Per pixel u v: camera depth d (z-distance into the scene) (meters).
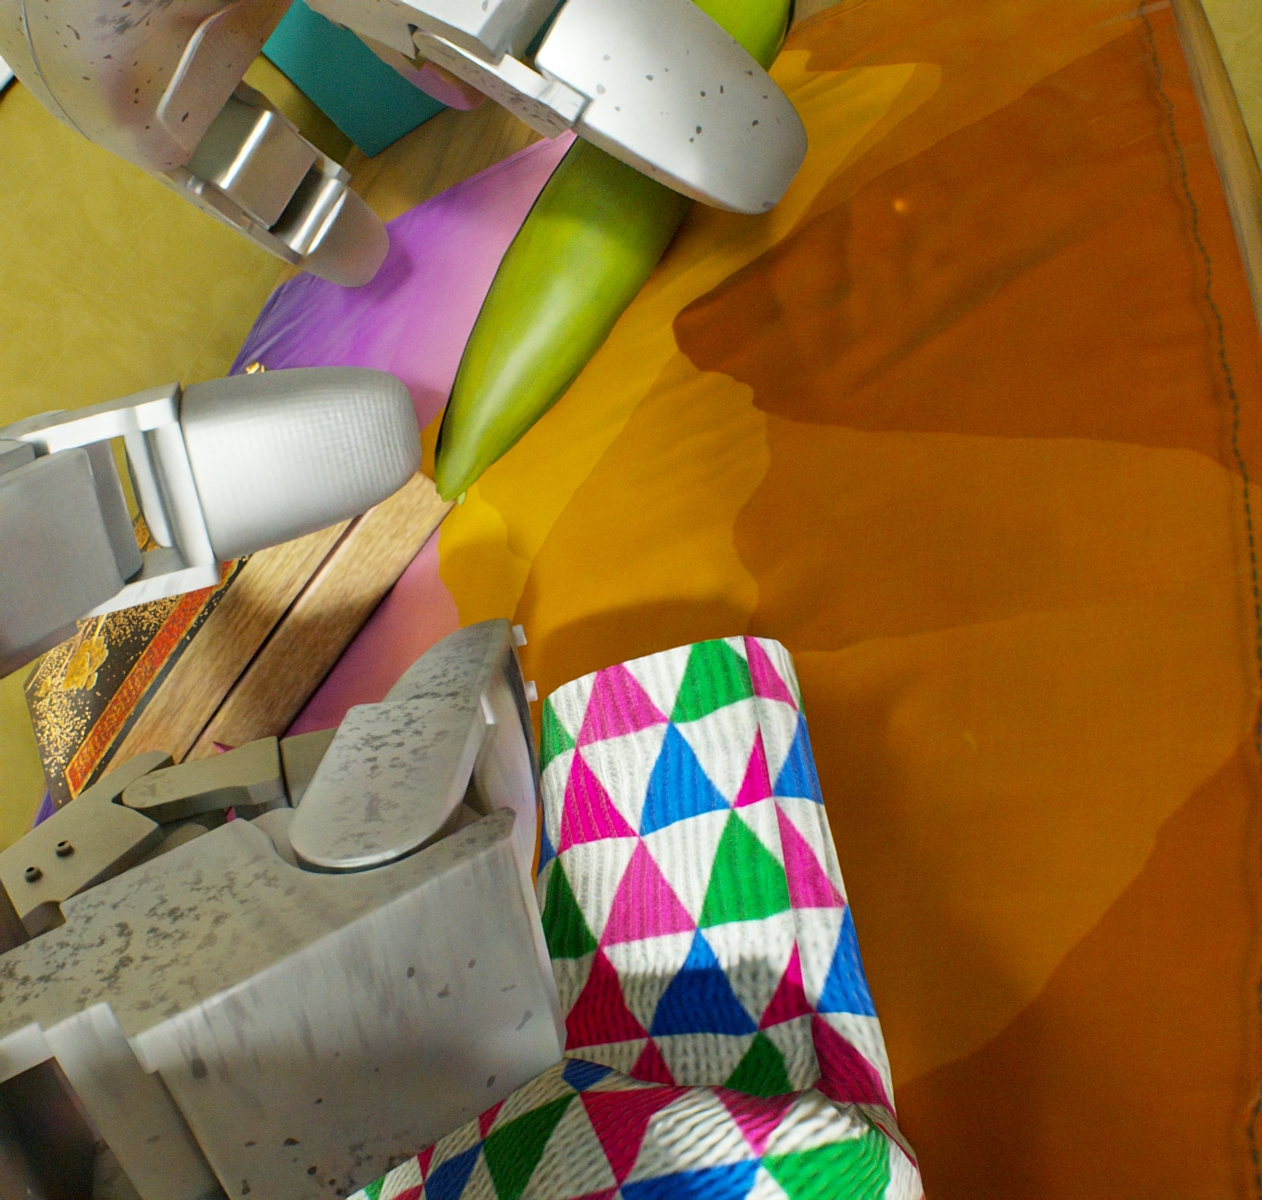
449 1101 0.088
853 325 0.215
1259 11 0.785
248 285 0.472
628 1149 0.111
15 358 0.374
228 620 0.243
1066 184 0.199
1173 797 0.131
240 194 0.212
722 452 0.219
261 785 0.154
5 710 0.356
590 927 0.154
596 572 0.223
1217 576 0.142
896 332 0.207
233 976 0.073
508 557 0.244
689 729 0.156
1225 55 0.835
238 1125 0.074
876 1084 0.129
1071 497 0.164
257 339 0.429
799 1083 0.128
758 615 0.191
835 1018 0.134
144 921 0.080
